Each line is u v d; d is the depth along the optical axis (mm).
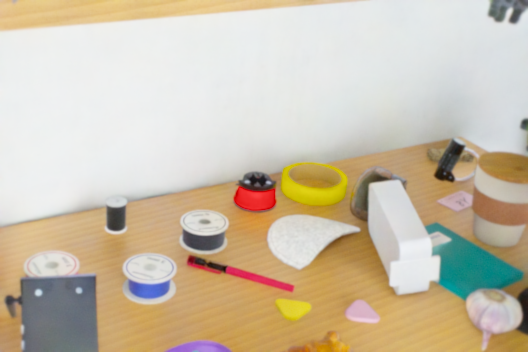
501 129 1592
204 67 1187
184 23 1141
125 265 1002
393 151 1433
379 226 1093
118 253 1080
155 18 1093
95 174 1169
